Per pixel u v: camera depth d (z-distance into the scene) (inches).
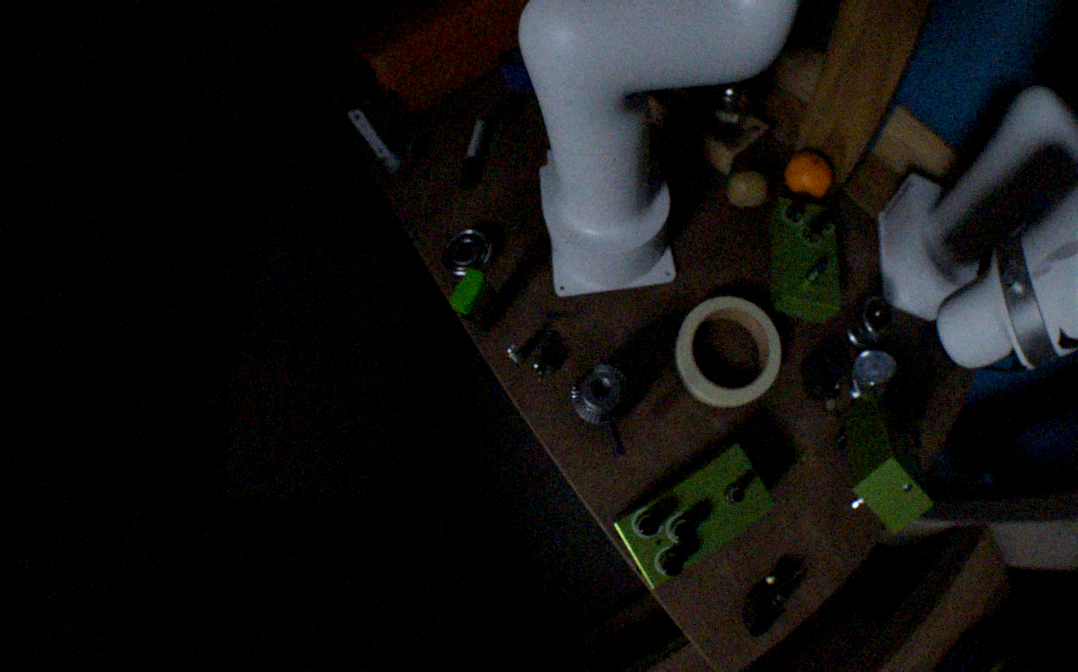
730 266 14.37
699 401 12.47
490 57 23.55
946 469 12.47
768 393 11.81
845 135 12.47
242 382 24.67
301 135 38.61
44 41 71.35
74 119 43.64
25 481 21.15
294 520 47.04
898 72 8.16
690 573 9.75
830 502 9.22
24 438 22.30
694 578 9.62
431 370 53.53
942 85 8.73
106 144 54.46
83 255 59.33
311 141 39.97
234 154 87.02
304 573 42.53
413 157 21.59
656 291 14.78
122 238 65.78
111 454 24.77
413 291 60.51
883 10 7.10
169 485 30.00
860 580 14.21
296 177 38.69
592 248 12.98
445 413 50.11
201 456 20.93
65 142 47.42
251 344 26.43
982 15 4.62
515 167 19.68
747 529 9.88
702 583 9.44
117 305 69.01
